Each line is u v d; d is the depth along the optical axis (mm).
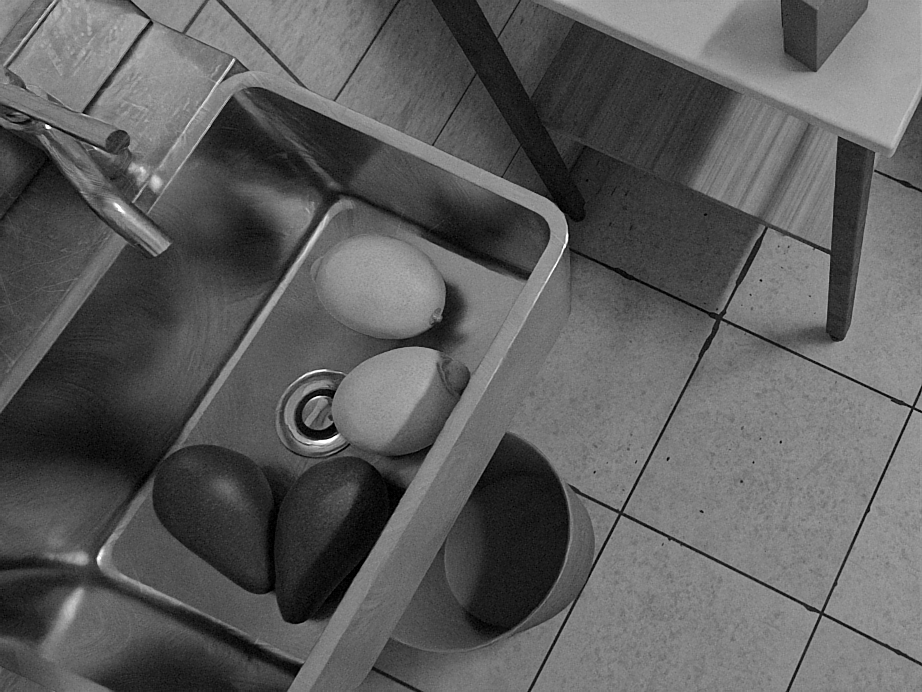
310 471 816
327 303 848
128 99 797
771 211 1336
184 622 831
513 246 858
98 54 784
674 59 914
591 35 1403
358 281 835
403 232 922
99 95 798
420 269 851
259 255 880
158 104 796
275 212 878
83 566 842
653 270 1651
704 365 1610
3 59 728
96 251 768
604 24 915
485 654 1507
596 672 1499
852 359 1610
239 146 822
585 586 1529
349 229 923
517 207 782
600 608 1521
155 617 819
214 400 886
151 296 805
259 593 829
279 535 806
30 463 774
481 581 1529
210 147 800
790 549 1538
